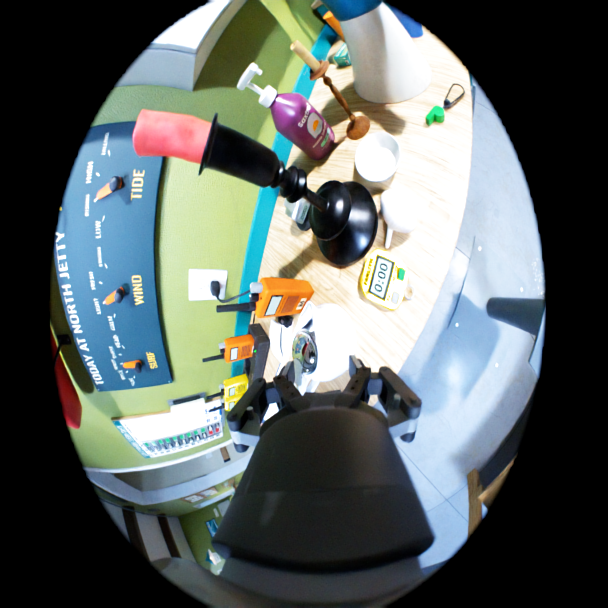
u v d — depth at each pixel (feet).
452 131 0.233
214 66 0.380
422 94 0.271
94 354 0.438
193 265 1.120
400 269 0.547
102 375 0.532
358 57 0.301
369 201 0.636
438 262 0.452
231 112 0.704
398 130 0.471
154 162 0.499
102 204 0.281
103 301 0.489
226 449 6.068
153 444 1.321
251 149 0.311
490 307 1.075
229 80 0.525
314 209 0.694
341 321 0.729
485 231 1.107
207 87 0.468
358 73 0.411
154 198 0.619
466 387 1.511
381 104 0.490
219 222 1.126
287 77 0.725
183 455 2.082
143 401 1.090
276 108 0.552
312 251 1.023
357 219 0.659
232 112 0.709
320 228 0.691
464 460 1.080
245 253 1.443
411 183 0.497
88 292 0.335
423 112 0.320
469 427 1.240
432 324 2.270
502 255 0.809
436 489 1.433
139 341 0.877
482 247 1.214
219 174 0.928
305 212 0.927
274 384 0.417
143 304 0.830
